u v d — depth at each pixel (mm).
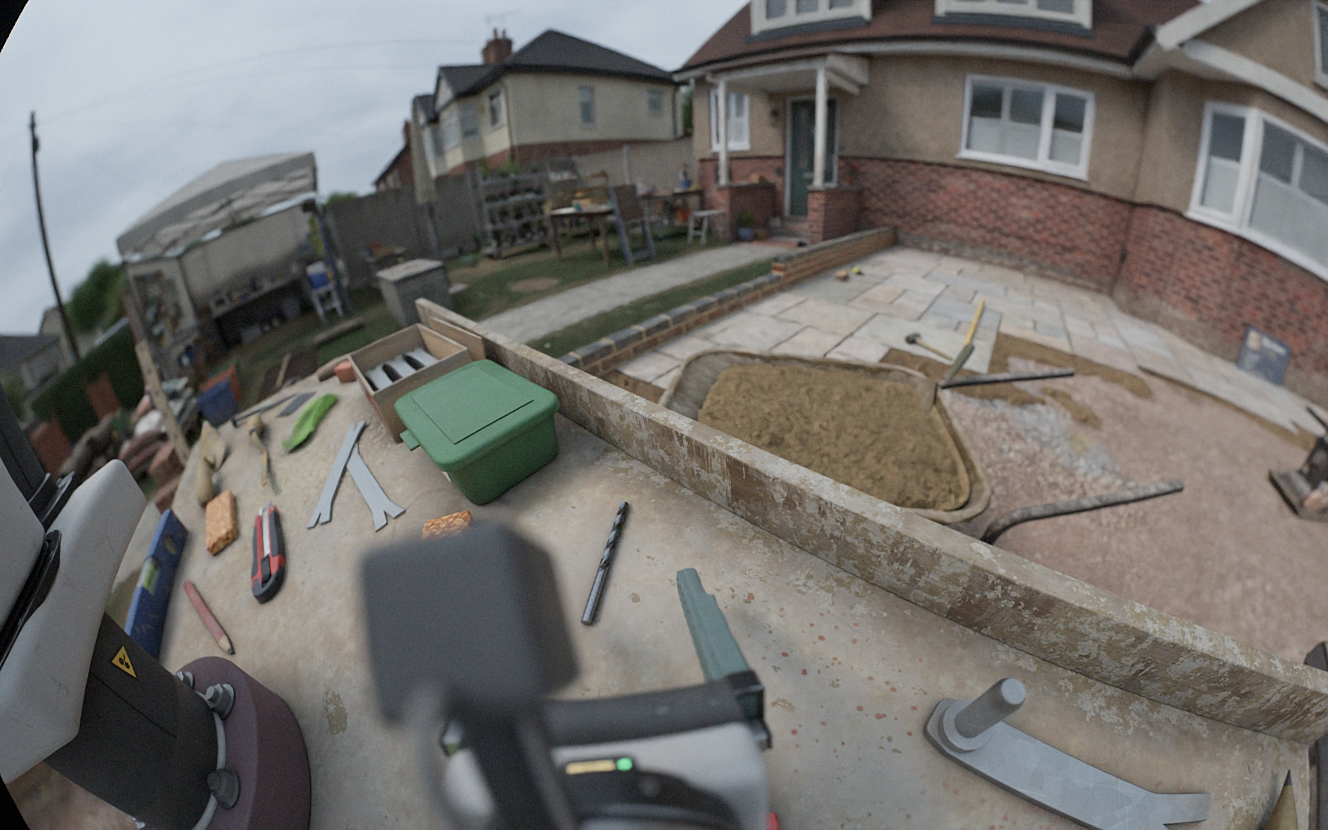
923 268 4405
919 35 3633
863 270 4159
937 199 5006
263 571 201
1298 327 1782
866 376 1198
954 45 3544
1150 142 2711
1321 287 1432
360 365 471
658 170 7657
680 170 7036
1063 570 1061
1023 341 2593
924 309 3061
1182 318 2883
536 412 319
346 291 4107
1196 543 1024
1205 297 2555
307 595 206
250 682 107
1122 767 119
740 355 1225
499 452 303
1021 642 193
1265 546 893
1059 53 2868
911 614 229
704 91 6125
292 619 185
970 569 196
